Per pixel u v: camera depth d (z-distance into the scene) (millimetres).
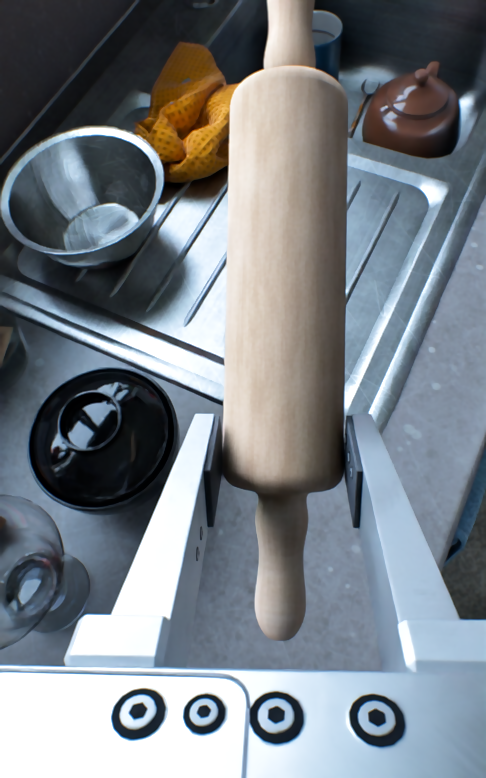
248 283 194
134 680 97
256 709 91
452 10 849
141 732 89
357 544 499
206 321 607
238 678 97
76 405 458
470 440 530
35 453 462
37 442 463
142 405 464
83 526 522
